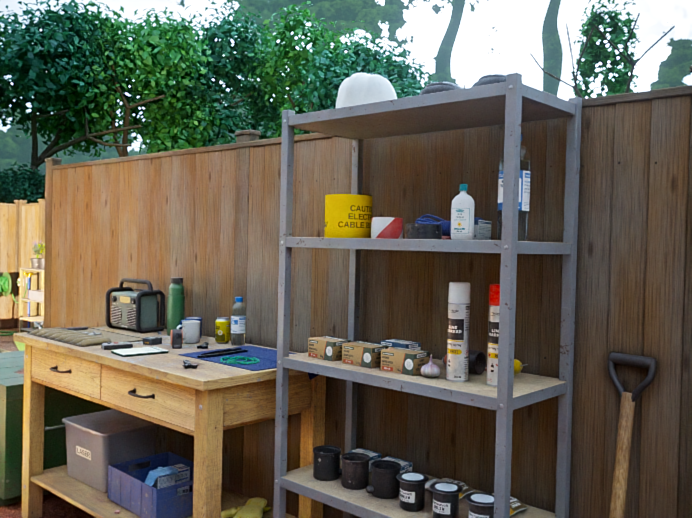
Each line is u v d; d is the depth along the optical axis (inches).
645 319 78.36
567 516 82.89
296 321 116.81
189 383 92.03
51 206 177.91
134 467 125.47
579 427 83.61
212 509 93.28
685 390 75.51
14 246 395.51
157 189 145.42
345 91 91.28
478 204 93.09
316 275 113.66
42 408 130.28
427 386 78.12
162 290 144.02
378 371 85.57
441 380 80.84
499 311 71.89
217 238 131.64
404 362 84.07
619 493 76.73
